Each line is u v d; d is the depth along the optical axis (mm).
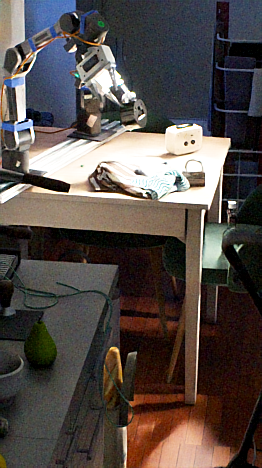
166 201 3948
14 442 2269
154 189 3951
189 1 6706
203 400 4264
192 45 6794
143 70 6881
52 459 2237
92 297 2882
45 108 6141
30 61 3955
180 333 4332
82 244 4554
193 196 3994
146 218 3994
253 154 6528
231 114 5675
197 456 3920
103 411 2942
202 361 4539
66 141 4480
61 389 2463
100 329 2795
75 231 4523
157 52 6833
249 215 4562
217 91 5693
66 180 4125
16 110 4001
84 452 2779
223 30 5887
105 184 4036
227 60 5615
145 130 4871
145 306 4984
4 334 2681
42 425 2329
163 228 3997
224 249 3207
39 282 2959
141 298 5057
